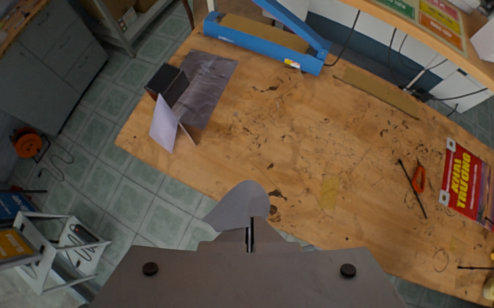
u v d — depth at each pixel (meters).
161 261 0.074
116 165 1.421
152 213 1.339
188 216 1.343
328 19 0.748
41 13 0.881
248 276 0.070
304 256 0.079
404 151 0.596
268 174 0.569
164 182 1.399
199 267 0.073
